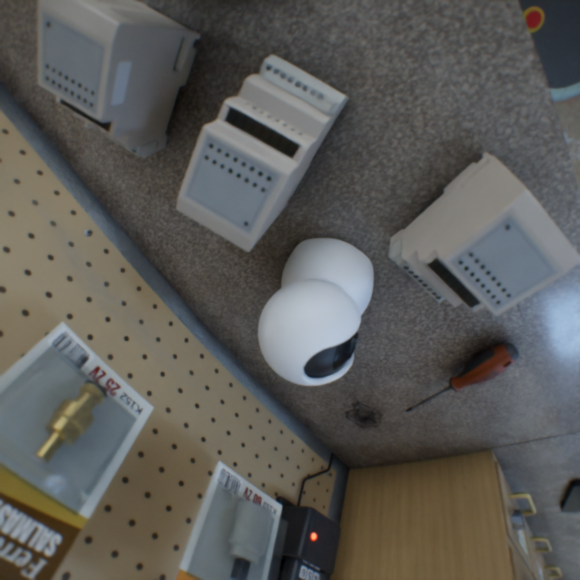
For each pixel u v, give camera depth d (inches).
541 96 6.51
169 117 9.01
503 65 6.40
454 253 6.19
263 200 6.63
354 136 8.42
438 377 12.80
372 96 7.68
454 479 14.88
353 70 7.41
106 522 8.28
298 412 16.81
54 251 10.04
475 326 10.90
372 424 15.86
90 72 5.75
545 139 7.02
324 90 6.78
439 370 12.56
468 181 7.42
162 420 11.22
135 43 5.81
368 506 16.54
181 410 12.05
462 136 7.62
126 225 12.41
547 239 5.41
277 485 14.37
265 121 6.25
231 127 6.42
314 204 9.95
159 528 9.42
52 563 4.82
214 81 8.39
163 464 10.53
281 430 16.12
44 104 10.01
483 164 7.38
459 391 11.91
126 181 11.16
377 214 9.59
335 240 10.35
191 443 11.80
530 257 5.70
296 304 8.04
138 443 10.13
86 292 10.59
